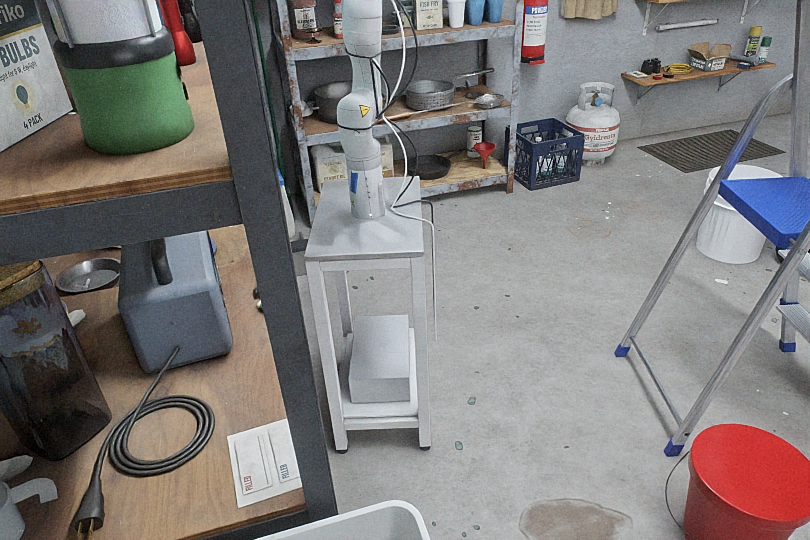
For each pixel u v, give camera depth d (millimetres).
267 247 518
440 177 3251
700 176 3401
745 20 3726
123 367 936
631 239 2848
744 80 3964
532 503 1666
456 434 1887
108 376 920
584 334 2272
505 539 1579
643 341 2223
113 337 1002
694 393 1990
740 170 2678
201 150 503
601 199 3214
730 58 3787
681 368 2093
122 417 837
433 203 3264
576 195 3268
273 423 821
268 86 2920
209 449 789
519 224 3021
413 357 1983
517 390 2038
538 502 1668
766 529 1320
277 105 3152
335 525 694
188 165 477
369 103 1436
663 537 1564
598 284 2546
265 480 740
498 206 3199
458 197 3313
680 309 2375
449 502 1681
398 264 1461
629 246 2795
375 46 1369
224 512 708
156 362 895
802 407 1917
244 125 458
